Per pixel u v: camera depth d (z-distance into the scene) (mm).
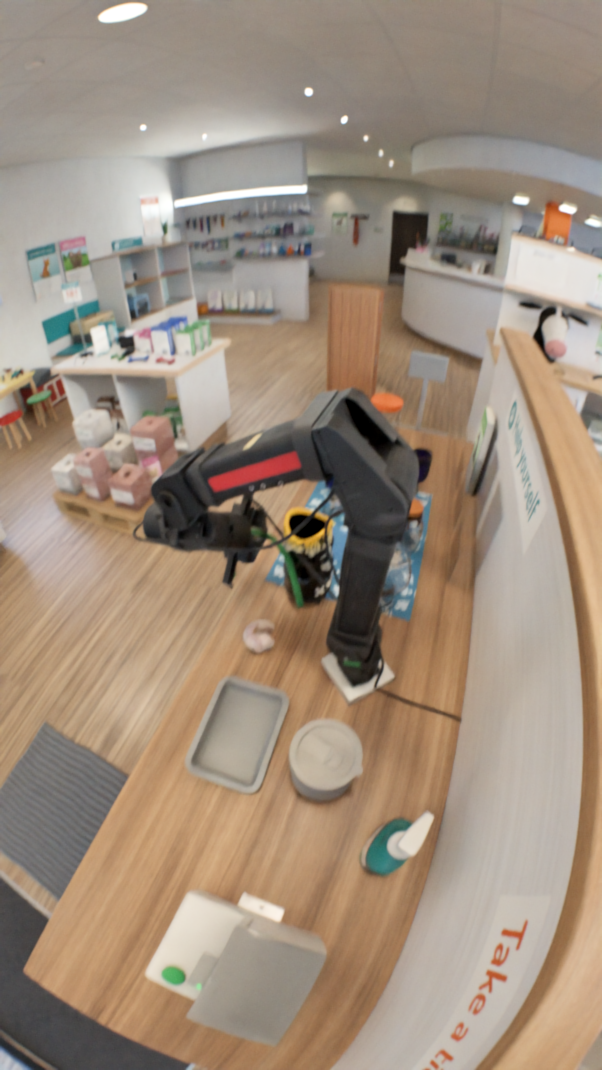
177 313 5066
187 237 5286
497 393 899
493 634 528
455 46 763
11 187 2346
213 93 1839
